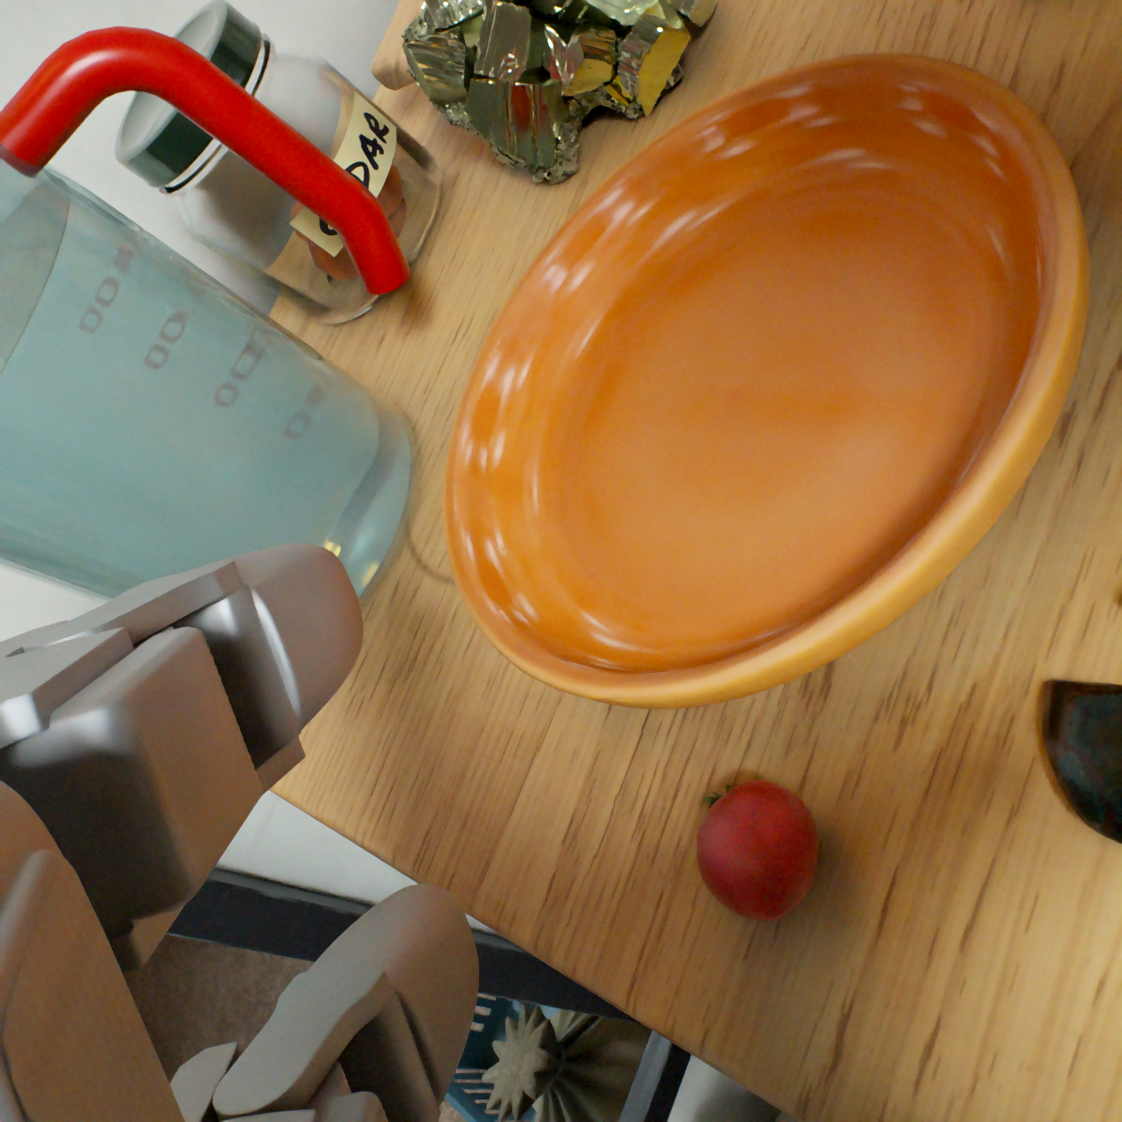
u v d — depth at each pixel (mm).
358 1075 142
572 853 245
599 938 231
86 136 436
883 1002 187
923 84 230
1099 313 211
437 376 364
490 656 290
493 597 260
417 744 296
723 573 237
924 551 184
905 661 209
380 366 393
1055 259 189
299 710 134
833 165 262
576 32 329
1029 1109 166
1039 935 175
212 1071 131
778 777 218
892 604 188
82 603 461
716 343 265
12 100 263
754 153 275
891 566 187
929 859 191
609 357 294
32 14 418
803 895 190
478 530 278
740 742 227
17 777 90
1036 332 187
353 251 314
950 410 215
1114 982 165
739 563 235
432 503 336
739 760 225
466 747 282
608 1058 708
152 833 91
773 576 228
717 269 277
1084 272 189
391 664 317
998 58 254
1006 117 210
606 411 284
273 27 481
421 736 296
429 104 454
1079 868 175
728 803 197
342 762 315
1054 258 190
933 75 227
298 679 134
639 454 268
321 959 150
